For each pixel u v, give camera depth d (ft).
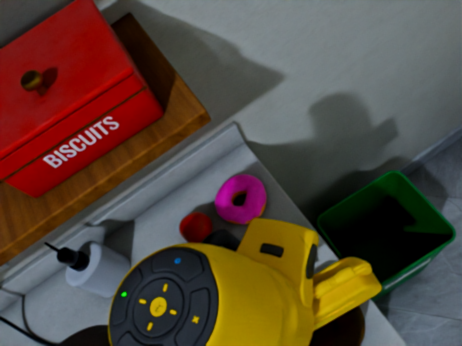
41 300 2.736
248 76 2.453
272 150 3.222
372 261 5.013
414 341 4.513
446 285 4.671
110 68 1.215
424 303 4.653
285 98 2.811
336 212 4.176
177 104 1.419
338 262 1.253
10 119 1.242
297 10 2.272
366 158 4.355
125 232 2.788
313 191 4.251
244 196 2.648
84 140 1.310
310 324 1.097
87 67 1.249
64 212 1.372
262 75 2.513
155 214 2.784
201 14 1.962
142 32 1.658
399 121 4.104
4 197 1.458
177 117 1.392
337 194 4.682
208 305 0.687
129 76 1.218
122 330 0.719
